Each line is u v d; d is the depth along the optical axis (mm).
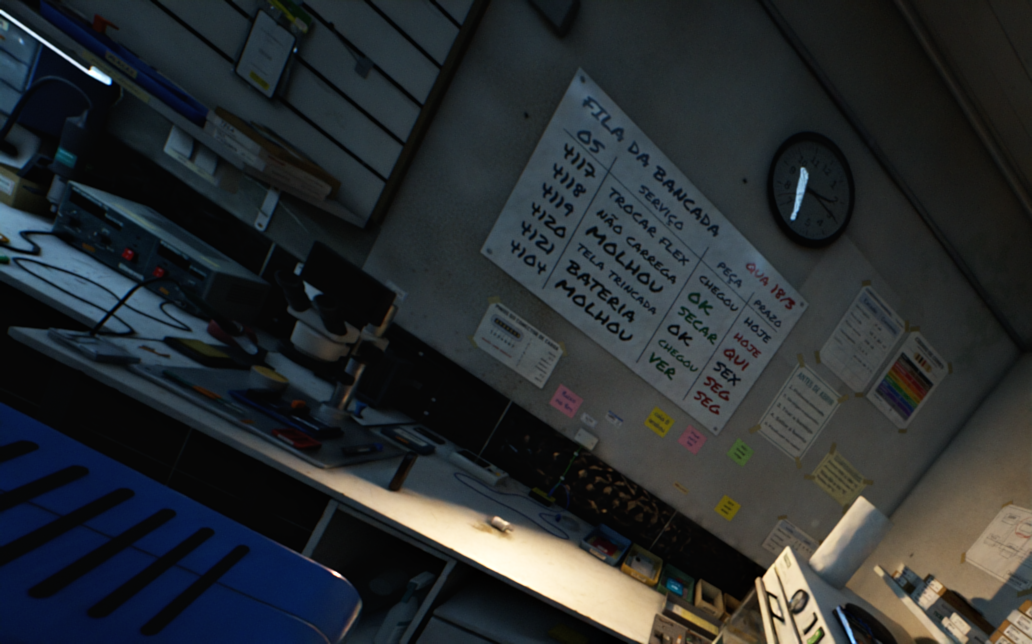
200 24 993
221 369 959
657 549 1698
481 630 1118
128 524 175
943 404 1746
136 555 171
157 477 1280
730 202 1348
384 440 1149
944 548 1445
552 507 1503
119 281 987
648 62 1192
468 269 1268
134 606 161
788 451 1676
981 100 1345
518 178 1220
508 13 1102
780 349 1536
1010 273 1615
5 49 885
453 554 1011
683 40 1191
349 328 932
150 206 1084
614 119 1215
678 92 1228
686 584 1735
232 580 194
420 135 1138
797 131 1320
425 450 1233
